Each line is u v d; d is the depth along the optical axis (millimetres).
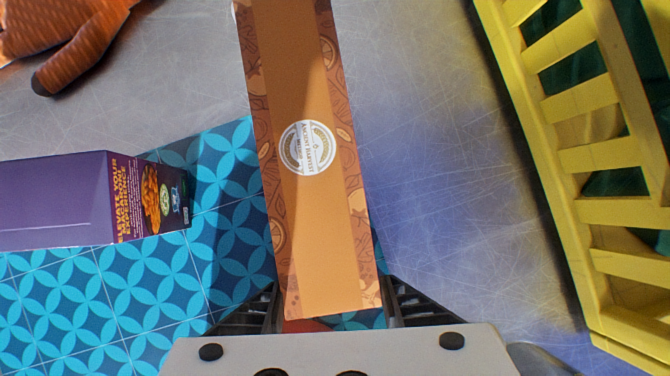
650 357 236
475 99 306
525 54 267
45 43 309
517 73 274
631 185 284
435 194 311
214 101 318
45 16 301
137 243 323
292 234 187
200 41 317
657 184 194
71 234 192
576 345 308
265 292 187
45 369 332
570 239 281
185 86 319
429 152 310
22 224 193
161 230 253
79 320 328
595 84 215
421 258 313
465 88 307
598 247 269
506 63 282
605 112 288
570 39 221
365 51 310
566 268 307
